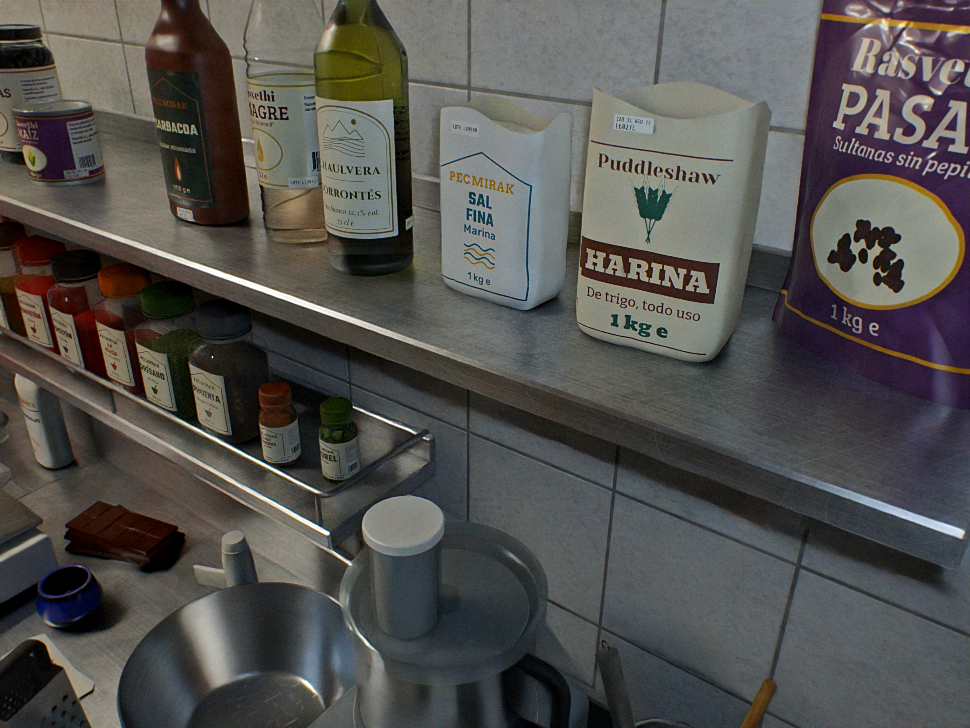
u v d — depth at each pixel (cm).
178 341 112.0
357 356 106.8
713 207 51.5
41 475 158.4
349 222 68.3
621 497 88.7
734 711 90.3
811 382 54.7
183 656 110.5
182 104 77.1
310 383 115.3
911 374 52.9
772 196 67.2
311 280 69.9
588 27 71.4
